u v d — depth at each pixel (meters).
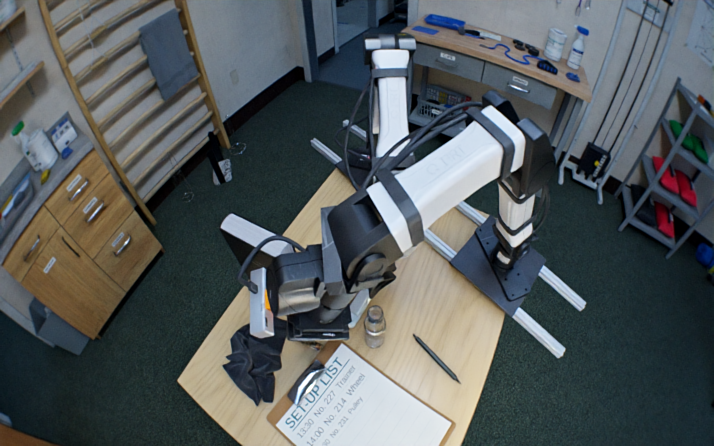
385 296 0.668
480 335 0.600
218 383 0.544
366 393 0.537
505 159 0.296
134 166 1.606
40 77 0.789
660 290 1.326
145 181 1.728
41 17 0.641
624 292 1.367
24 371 0.990
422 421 0.498
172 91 1.573
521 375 1.187
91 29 0.968
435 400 0.525
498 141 0.292
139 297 1.458
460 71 1.592
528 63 1.354
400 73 0.475
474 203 1.827
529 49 1.452
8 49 0.527
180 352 1.283
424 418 0.501
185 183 2.025
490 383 1.184
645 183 1.600
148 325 1.357
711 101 0.877
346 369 0.567
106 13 1.007
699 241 1.423
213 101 1.911
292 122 2.403
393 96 0.486
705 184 1.188
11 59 0.570
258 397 0.516
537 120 1.911
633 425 0.891
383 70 0.474
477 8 1.616
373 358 0.584
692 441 0.652
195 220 1.805
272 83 2.560
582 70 1.413
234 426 0.491
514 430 1.036
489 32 1.652
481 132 0.307
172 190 1.976
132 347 1.268
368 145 0.800
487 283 0.646
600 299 1.366
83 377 1.103
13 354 1.031
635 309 1.288
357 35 3.635
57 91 0.924
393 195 0.307
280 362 0.578
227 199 1.906
